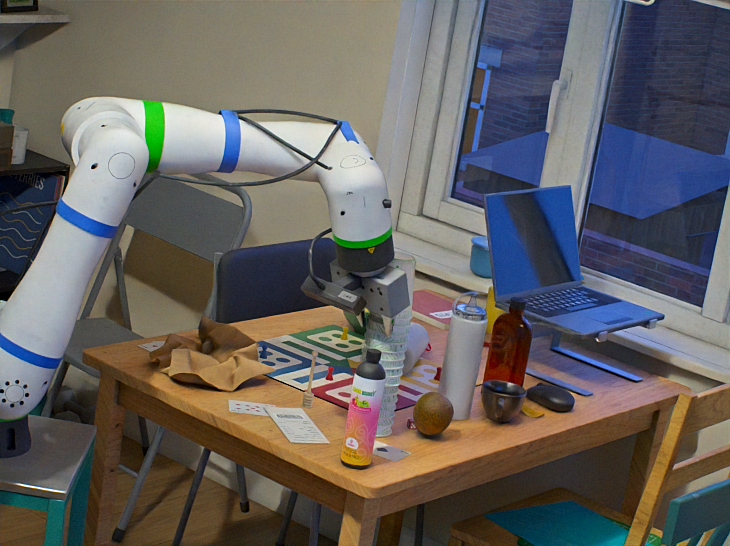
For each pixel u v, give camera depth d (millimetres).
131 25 4983
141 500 4722
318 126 3168
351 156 3088
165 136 3042
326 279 4329
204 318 3535
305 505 4727
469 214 4493
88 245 2879
